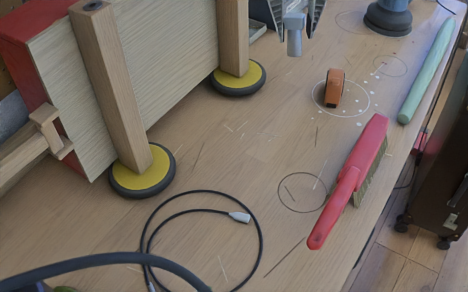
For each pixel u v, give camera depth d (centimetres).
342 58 83.4
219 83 74.3
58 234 56.5
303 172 63.8
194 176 63.6
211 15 65.9
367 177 60.4
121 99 49.2
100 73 46.1
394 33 88.6
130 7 49.5
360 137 60.6
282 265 53.6
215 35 69.7
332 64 82.0
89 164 55.7
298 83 78.0
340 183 53.9
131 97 50.7
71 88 46.9
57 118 47.7
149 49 56.5
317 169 64.2
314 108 73.3
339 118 71.6
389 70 80.9
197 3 61.2
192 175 63.7
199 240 56.2
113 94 47.8
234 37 68.2
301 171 64.0
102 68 45.0
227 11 65.0
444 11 98.8
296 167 64.5
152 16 53.8
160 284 51.3
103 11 40.3
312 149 66.9
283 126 70.4
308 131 69.6
